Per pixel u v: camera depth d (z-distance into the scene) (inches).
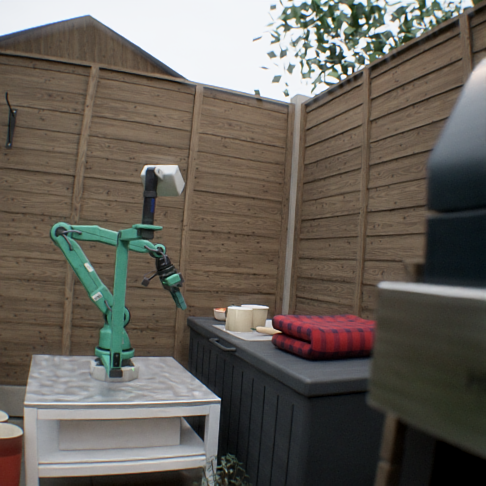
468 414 10.44
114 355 48.30
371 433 44.44
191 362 78.99
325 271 84.59
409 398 12.56
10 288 75.25
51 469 43.04
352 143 79.76
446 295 11.74
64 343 78.20
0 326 74.26
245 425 54.34
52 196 78.72
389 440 16.49
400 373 13.09
